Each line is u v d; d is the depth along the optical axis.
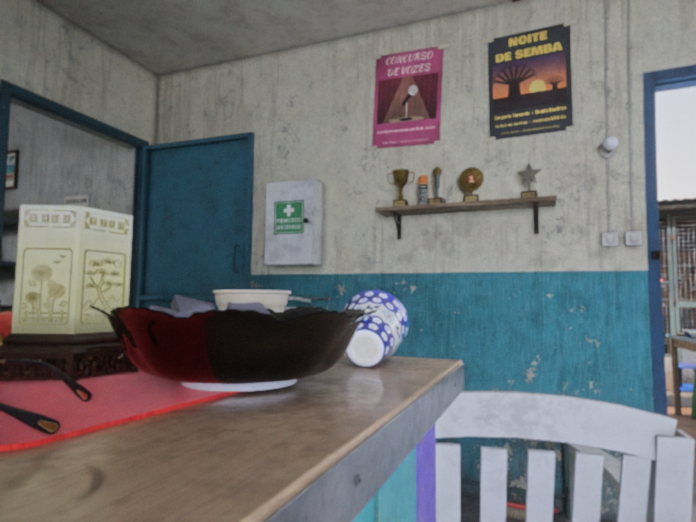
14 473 0.203
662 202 9.215
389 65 2.829
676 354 4.571
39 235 0.431
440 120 2.688
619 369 2.277
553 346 2.387
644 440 0.671
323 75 2.989
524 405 0.674
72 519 0.161
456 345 2.559
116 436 0.257
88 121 2.947
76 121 2.897
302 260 2.783
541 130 2.487
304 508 0.194
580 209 2.391
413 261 2.682
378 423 0.293
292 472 0.204
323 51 3.003
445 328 2.588
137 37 3.004
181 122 3.380
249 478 0.197
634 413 0.670
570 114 2.443
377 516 0.376
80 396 0.329
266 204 2.904
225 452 0.230
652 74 2.328
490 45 2.620
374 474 0.277
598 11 2.438
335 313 0.341
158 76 3.490
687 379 5.779
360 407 0.332
